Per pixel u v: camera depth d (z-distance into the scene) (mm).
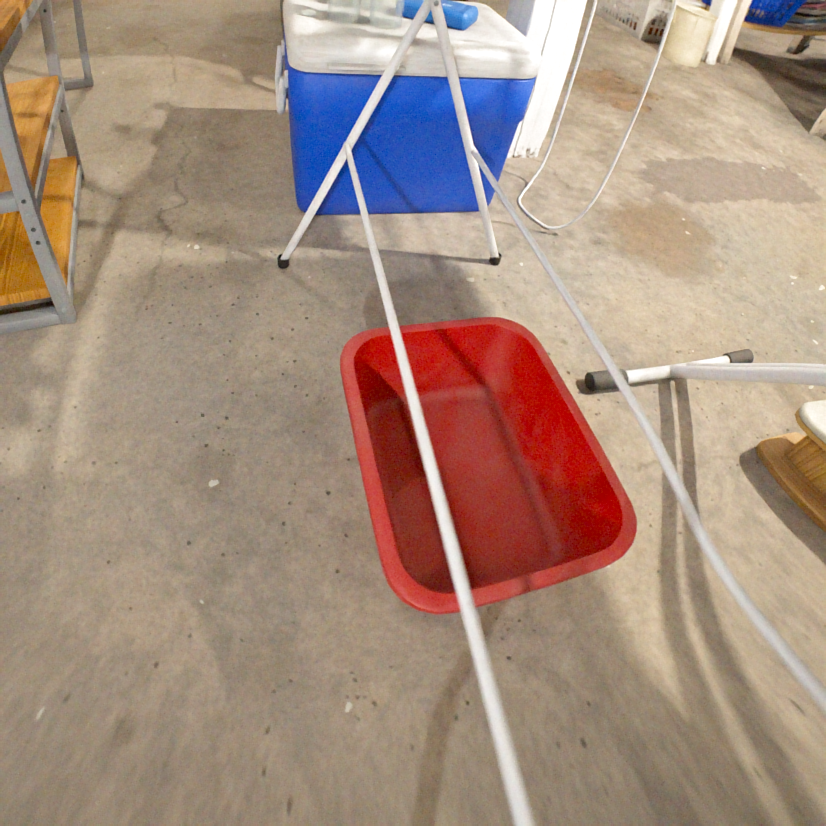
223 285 941
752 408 822
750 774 500
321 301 932
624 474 721
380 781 445
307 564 595
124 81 1586
